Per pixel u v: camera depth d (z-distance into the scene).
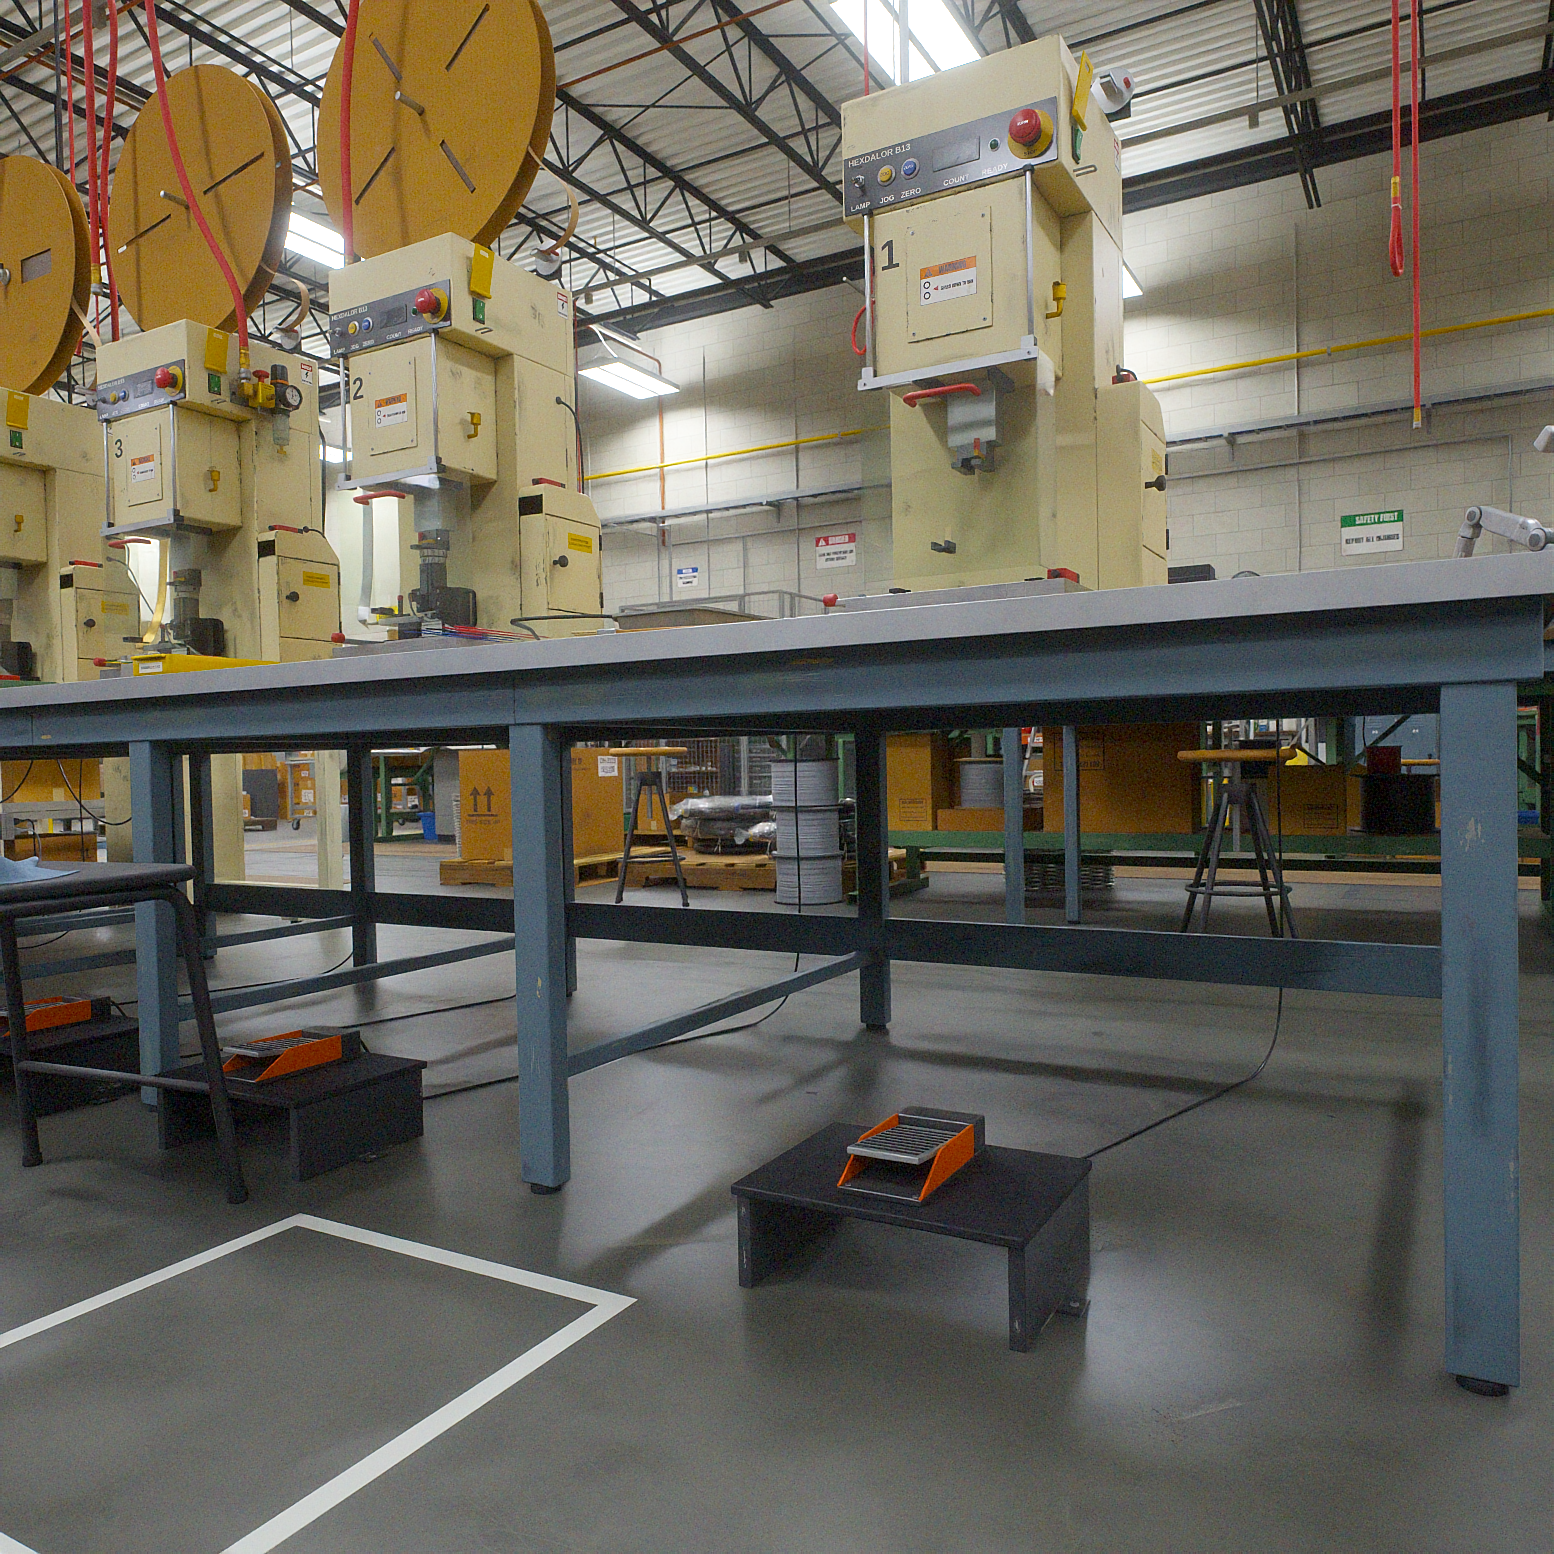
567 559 2.148
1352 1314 1.249
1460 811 1.083
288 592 2.520
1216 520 11.178
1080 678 1.246
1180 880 5.485
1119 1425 1.052
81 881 1.457
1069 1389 1.113
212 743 2.993
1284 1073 2.182
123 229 2.783
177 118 2.671
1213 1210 1.539
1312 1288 1.311
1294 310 10.789
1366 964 2.124
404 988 3.210
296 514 2.610
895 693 1.352
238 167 2.573
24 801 5.046
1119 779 4.356
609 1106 2.064
